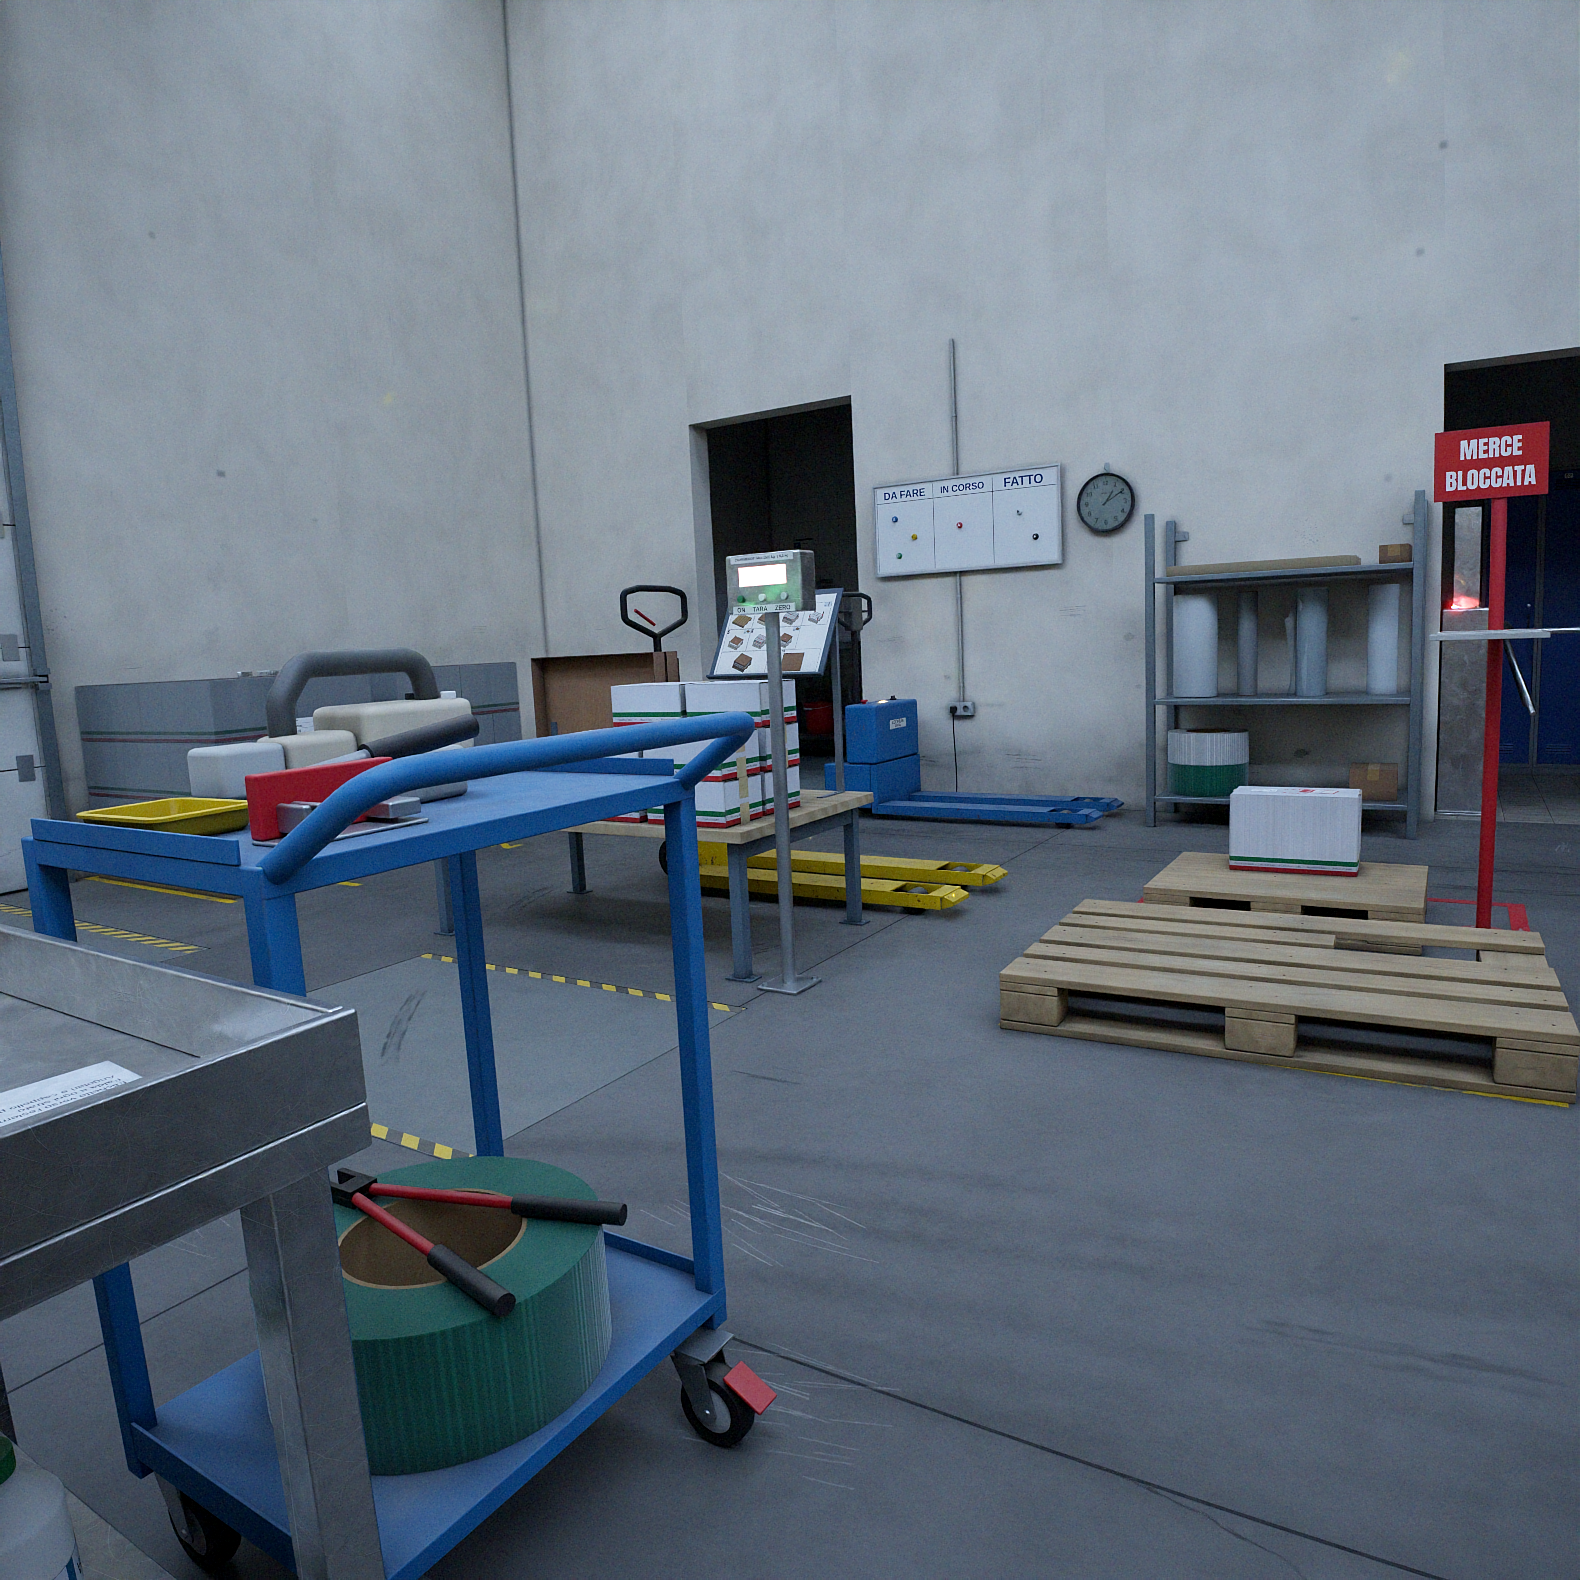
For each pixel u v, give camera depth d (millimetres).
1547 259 4472
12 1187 489
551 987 3157
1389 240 4773
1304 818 3479
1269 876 3497
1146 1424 1295
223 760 1063
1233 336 5179
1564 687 6165
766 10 6221
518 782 1265
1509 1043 2111
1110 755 5799
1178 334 5310
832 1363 1442
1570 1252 1583
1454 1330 1427
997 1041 2578
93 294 5120
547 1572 1117
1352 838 3416
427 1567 941
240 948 3739
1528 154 4448
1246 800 3561
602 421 7292
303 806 879
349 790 753
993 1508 1179
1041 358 5686
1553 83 4360
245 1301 1631
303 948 3706
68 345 5037
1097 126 5360
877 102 5950
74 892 4837
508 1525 1183
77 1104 516
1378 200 4771
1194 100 5107
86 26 5002
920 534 6150
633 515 7265
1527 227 4492
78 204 5033
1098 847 4818
